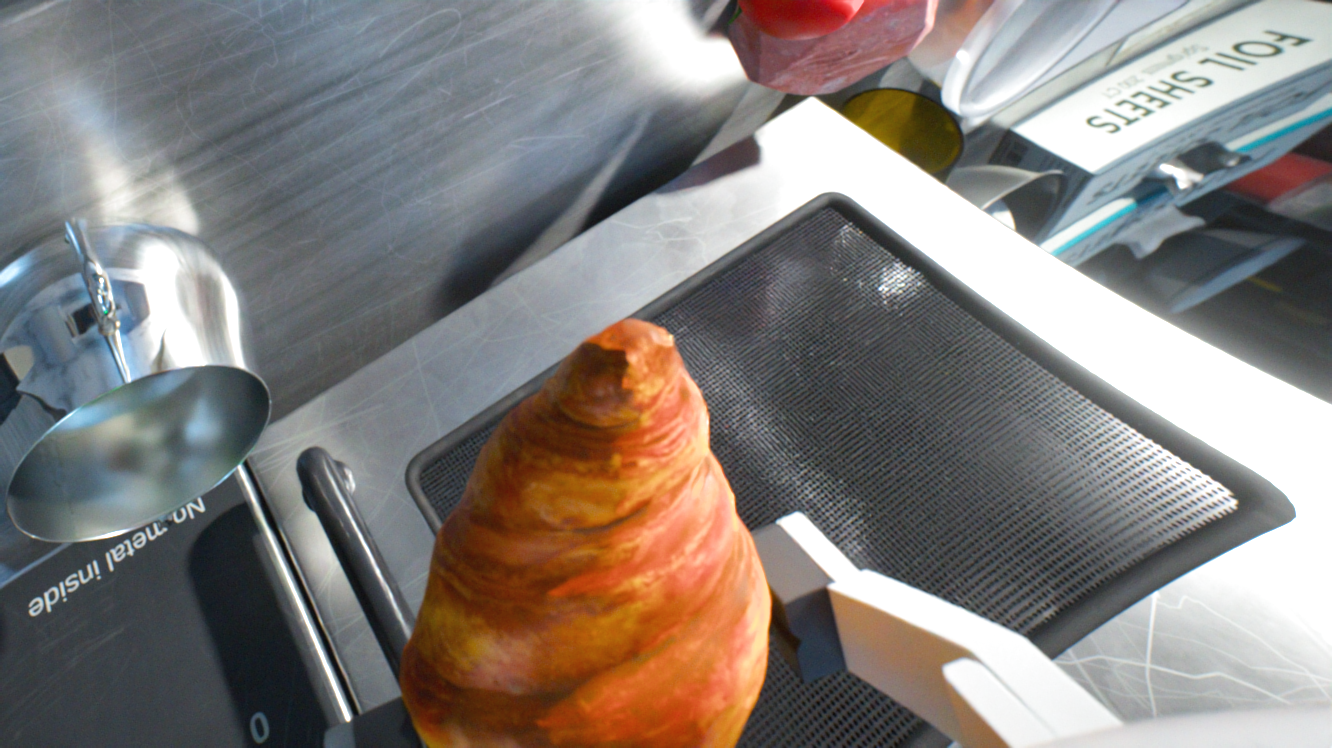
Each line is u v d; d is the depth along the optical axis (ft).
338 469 1.259
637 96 1.474
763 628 0.452
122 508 1.003
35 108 0.888
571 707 0.419
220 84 0.991
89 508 0.986
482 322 1.433
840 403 1.282
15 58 0.843
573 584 0.414
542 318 1.422
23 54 0.845
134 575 1.239
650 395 0.399
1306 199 3.834
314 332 1.398
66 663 1.179
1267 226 11.148
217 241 1.148
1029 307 1.325
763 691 1.111
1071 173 2.587
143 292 0.897
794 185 1.532
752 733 1.087
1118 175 2.647
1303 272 11.351
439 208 1.370
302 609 1.180
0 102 0.864
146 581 1.231
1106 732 0.386
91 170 0.971
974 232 1.421
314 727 1.086
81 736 1.125
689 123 1.627
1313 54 2.756
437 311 1.564
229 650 1.156
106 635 1.193
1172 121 2.634
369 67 1.098
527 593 0.420
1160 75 2.759
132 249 0.928
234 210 1.129
